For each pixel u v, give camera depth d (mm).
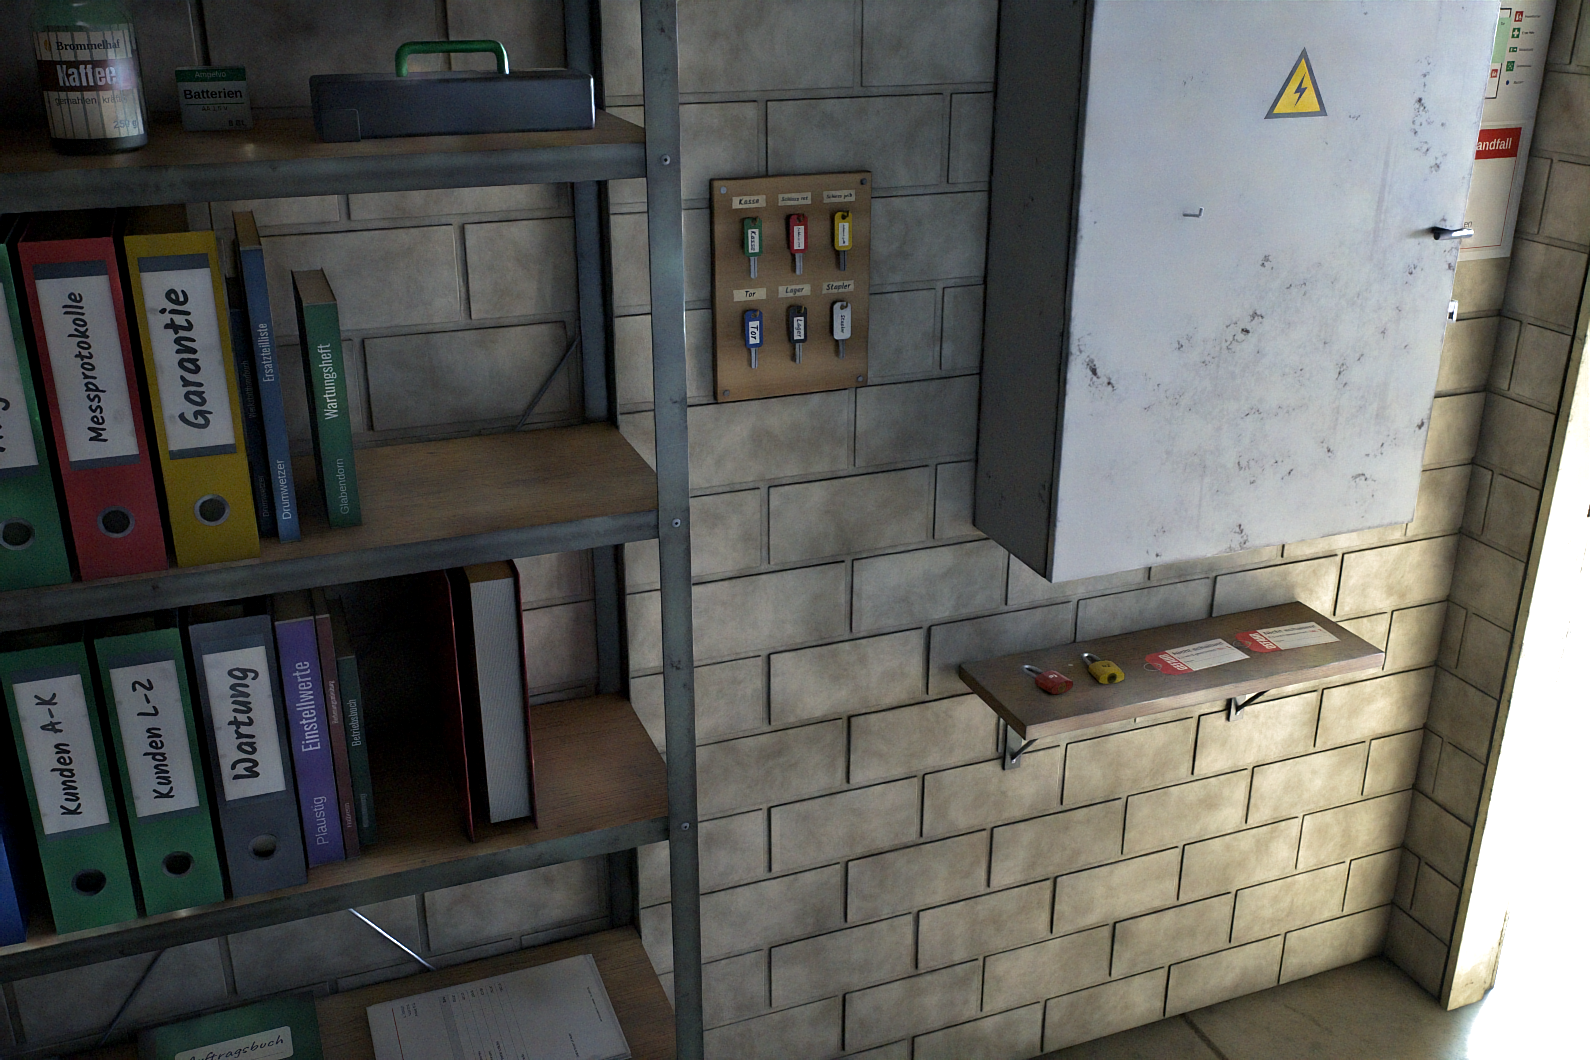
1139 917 2525
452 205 1692
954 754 2248
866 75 1821
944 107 1878
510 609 1586
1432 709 2605
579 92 1489
